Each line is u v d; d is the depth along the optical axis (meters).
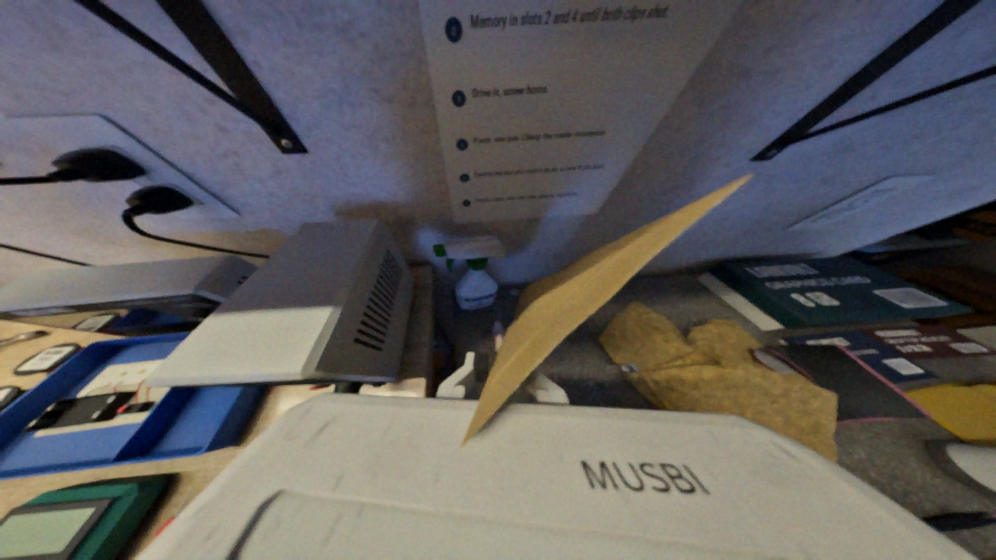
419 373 0.223
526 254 0.371
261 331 0.114
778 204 0.300
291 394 0.211
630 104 0.173
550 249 0.362
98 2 0.084
